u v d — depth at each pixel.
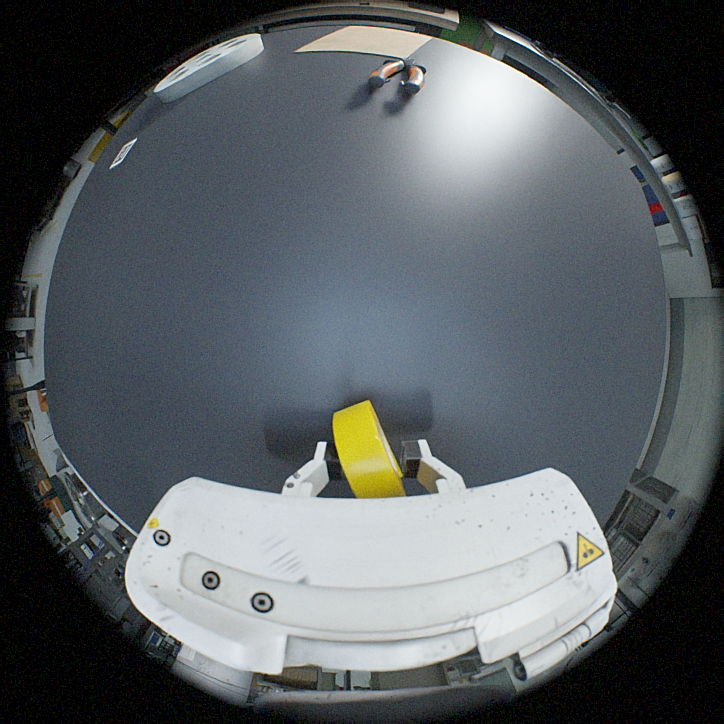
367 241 0.155
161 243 0.140
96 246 0.123
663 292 0.185
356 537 0.062
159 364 0.155
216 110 0.113
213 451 0.168
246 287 0.154
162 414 0.161
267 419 0.167
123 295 0.142
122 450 0.162
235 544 0.052
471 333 0.168
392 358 0.166
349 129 0.138
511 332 0.169
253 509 0.068
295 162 0.141
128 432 0.160
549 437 0.186
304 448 0.171
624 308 0.177
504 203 0.155
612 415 0.195
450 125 0.140
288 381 0.164
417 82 0.103
